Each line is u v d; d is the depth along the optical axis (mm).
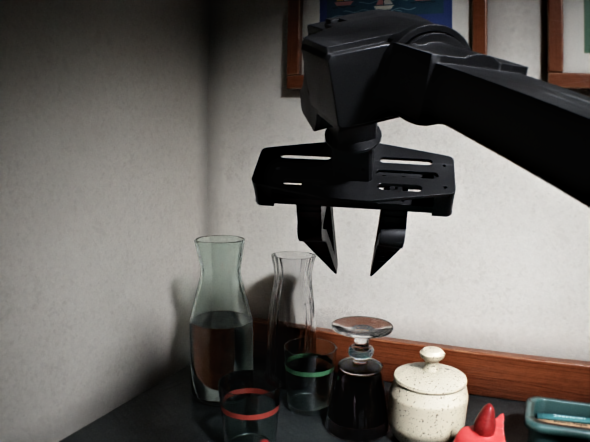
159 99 795
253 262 924
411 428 601
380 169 388
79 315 671
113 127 707
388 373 812
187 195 888
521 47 707
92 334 696
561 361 708
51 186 613
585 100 150
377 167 390
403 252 816
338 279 865
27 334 590
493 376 747
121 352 754
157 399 736
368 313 851
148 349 814
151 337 820
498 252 758
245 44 879
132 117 741
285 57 853
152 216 804
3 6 517
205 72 906
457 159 766
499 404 729
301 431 661
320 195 374
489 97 155
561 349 735
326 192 375
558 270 726
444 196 366
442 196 366
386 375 814
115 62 696
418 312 818
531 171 138
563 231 717
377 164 392
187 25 842
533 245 736
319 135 847
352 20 280
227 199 930
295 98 855
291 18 816
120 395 755
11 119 548
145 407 710
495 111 153
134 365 783
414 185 374
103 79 679
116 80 702
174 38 814
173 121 834
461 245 779
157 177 808
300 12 813
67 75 619
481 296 776
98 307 705
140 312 791
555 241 723
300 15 813
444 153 772
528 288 746
